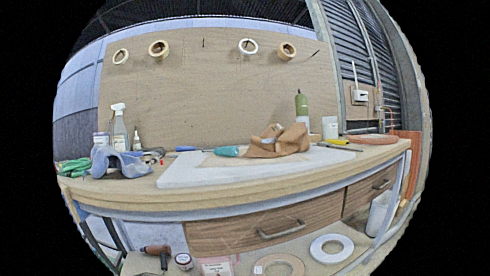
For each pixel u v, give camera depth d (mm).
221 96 835
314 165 336
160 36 739
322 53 977
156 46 704
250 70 865
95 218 1105
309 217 376
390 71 1443
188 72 790
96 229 906
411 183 826
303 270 560
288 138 416
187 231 306
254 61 868
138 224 1285
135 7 2080
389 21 875
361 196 428
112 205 220
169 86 771
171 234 1214
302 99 774
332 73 1000
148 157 602
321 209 384
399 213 817
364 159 348
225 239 326
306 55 945
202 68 806
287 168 321
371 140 509
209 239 318
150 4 2214
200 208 260
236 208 304
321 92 978
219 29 814
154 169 407
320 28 1011
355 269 532
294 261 645
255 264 665
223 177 292
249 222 337
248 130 875
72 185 193
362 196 430
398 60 1085
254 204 312
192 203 257
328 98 993
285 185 293
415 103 959
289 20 3410
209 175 308
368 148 462
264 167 344
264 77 884
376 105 1184
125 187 257
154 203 242
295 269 581
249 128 876
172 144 788
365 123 1245
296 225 368
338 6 1172
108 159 290
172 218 276
